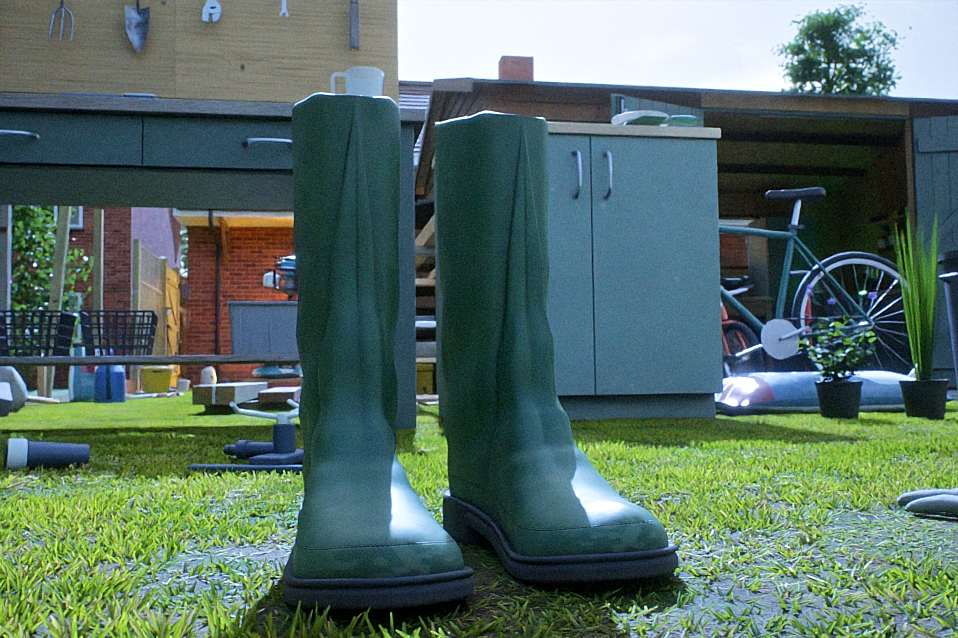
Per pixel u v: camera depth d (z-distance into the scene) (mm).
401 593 506
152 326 2554
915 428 1992
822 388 2541
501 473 708
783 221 9428
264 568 662
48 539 794
